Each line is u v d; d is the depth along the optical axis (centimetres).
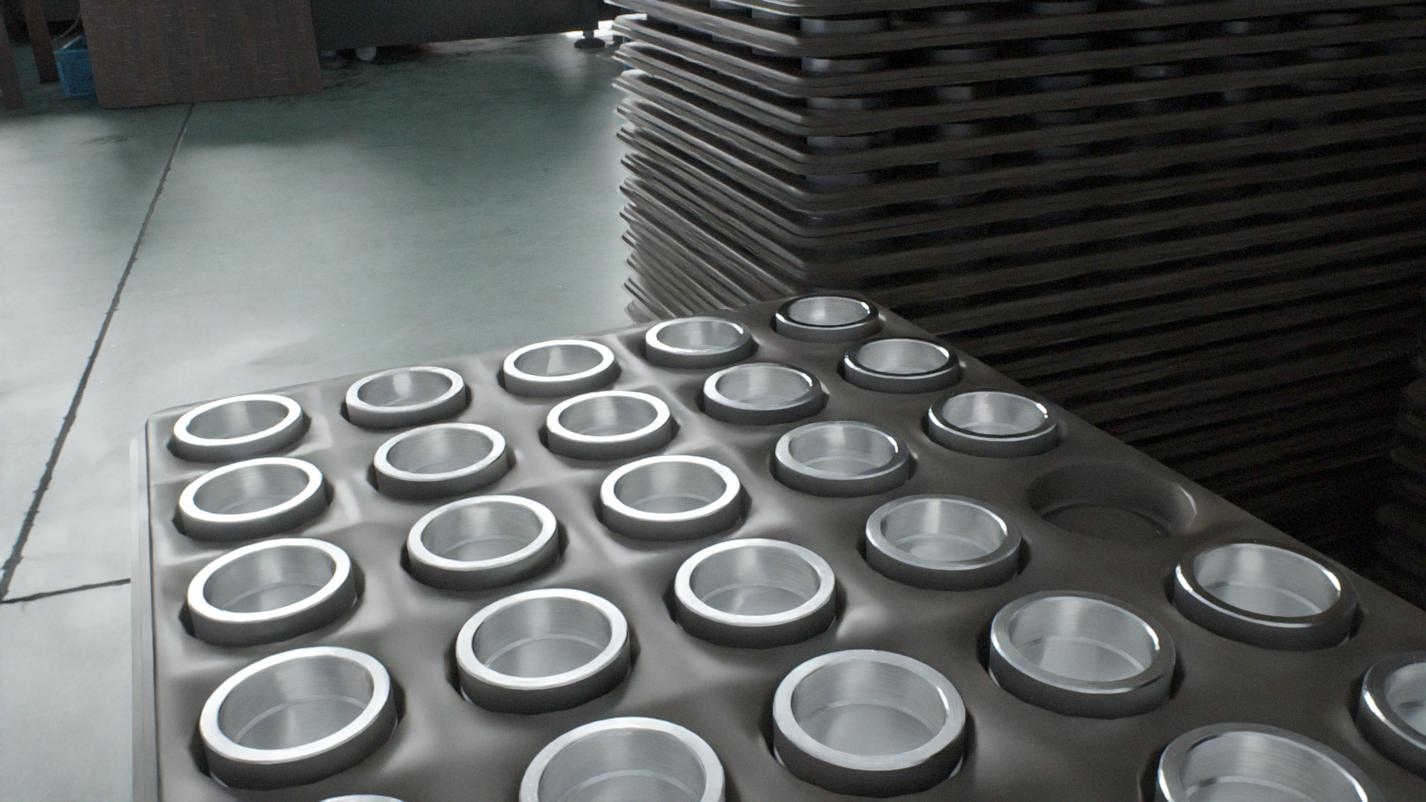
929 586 31.1
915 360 45.4
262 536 34.5
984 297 61.4
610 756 25.7
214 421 41.8
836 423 38.8
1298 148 65.3
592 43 347.3
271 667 27.9
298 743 27.1
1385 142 67.1
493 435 38.8
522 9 339.4
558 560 33.6
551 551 32.9
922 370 45.3
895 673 27.3
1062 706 26.4
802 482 35.9
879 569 32.0
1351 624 29.2
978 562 30.9
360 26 328.6
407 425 41.0
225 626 29.7
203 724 26.0
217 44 284.7
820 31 53.4
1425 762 24.2
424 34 334.2
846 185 55.5
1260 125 62.6
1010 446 37.4
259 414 42.3
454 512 34.5
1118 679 28.3
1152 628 28.1
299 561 33.0
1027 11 57.2
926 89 56.6
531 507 34.3
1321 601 30.3
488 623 29.4
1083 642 29.6
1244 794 24.7
